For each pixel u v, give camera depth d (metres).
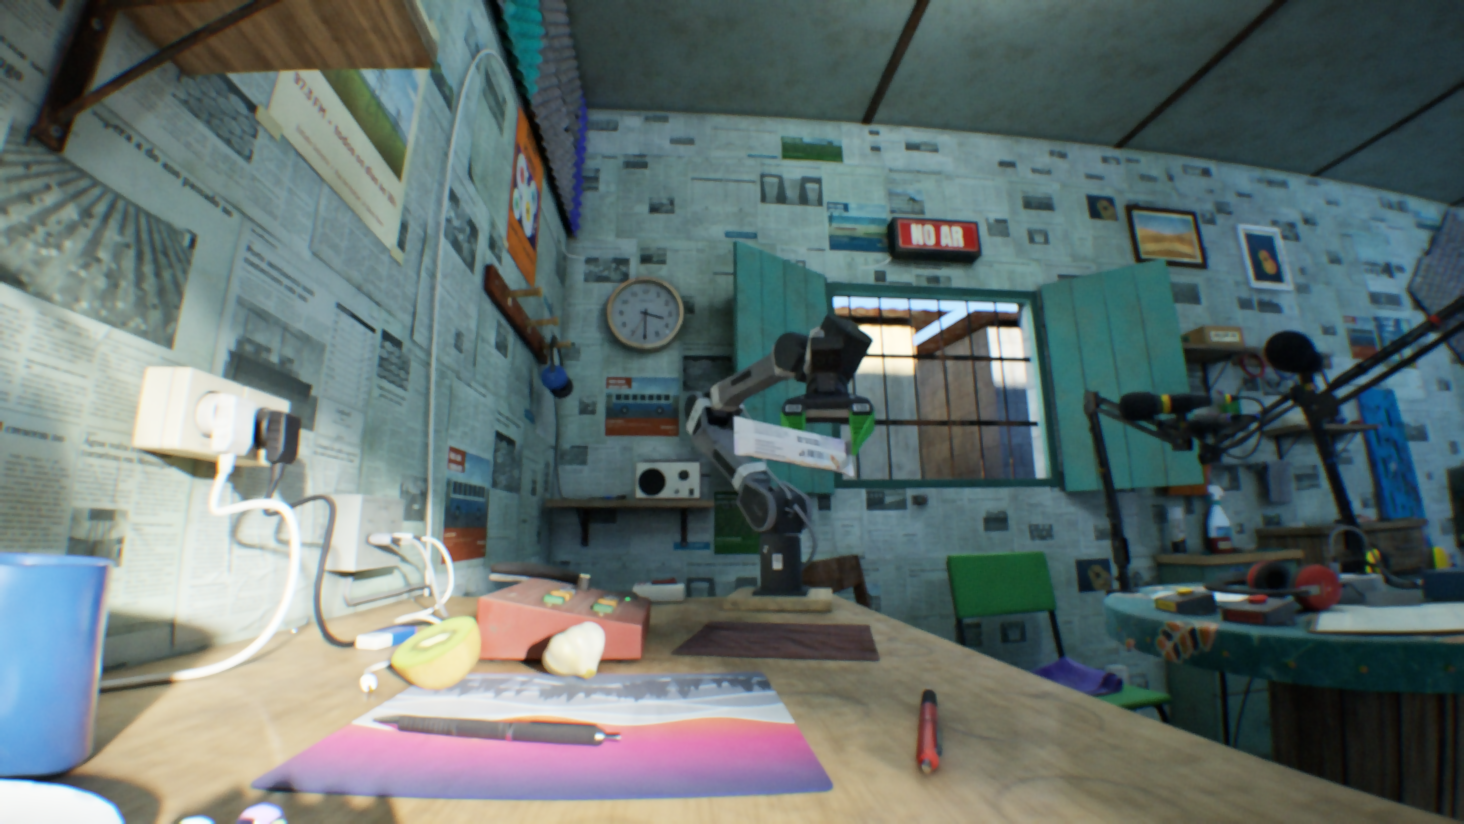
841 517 2.046
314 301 0.640
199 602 0.466
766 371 0.918
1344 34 1.738
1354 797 0.184
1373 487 2.248
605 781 0.248
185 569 0.452
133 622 0.397
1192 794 0.211
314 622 0.633
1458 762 0.654
